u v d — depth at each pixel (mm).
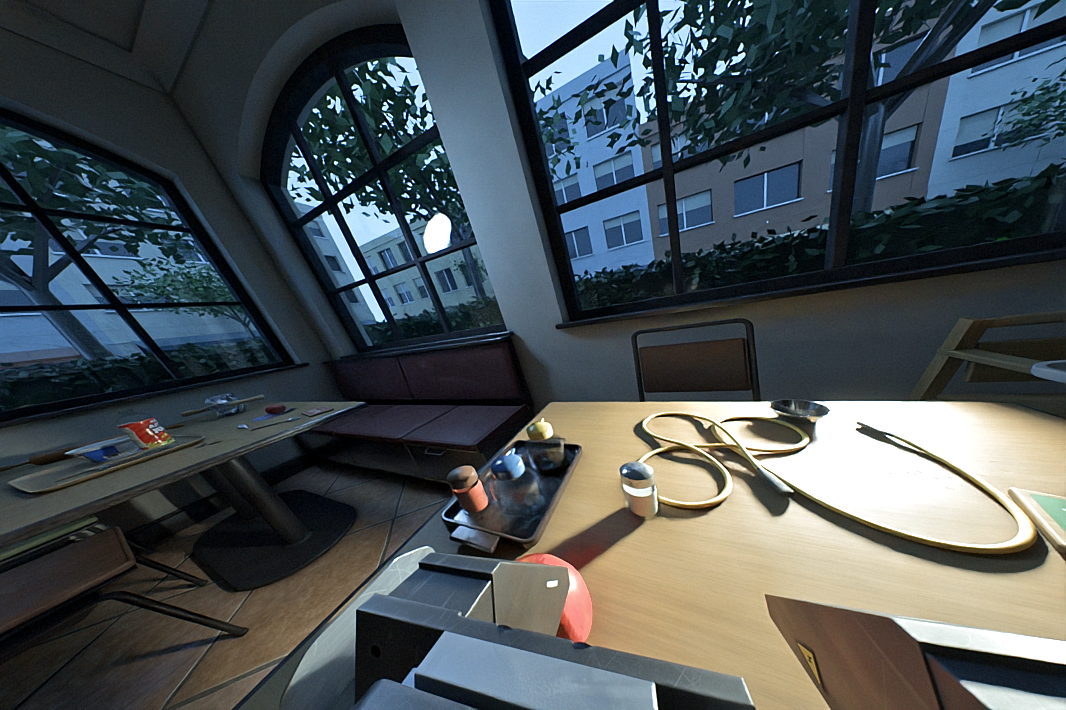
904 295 715
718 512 269
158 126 1426
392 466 1390
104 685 702
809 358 860
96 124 1265
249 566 1003
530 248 1059
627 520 279
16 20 1113
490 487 369
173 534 1322
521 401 1414
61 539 853
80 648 815
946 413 364
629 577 221
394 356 1629
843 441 343
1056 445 280
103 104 1287
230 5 1103
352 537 1089
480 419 1239
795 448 339
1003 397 601
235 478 951
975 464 274
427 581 71
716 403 516
